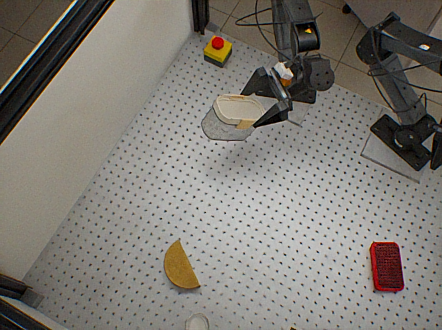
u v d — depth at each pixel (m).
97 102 1.204
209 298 1.265
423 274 1.285
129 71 1.288
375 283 1.251
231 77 1.517
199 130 1.445
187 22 1.499
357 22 2.671
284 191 1.373
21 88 0.863
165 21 1.350
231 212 1.348
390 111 1.456
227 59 1.535
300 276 1.282
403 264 1.295
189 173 1.392
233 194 1.368
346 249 1.310
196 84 1.506
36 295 1.225
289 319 1.240
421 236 1.325
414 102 1.262
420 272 1.287
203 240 1.317
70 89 1.064
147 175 1.389
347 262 1.297
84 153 1.267
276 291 1.267
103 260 1.299
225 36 1.576
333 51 2.596
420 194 1.371
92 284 1.271
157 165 1.401
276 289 1.268
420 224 1.338
